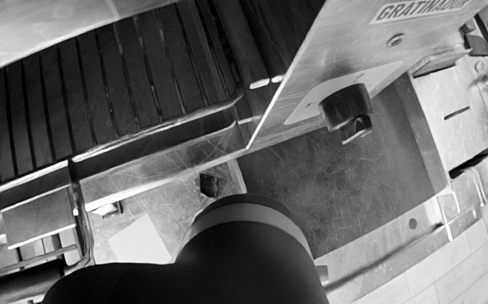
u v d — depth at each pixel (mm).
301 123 269
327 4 94
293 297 87
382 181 800
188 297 88
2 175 261
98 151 212
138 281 97
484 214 759
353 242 789
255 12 159
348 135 216
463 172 853
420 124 801
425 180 817
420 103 778
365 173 799
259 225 132
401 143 829
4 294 176
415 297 1647
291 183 773
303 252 129
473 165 875
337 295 731
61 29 61
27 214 246
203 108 224
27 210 246
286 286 92
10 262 872
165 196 735
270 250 113
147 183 280
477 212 819
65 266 195
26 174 201
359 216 775
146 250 705
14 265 641
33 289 181
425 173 821
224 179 757
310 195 772
